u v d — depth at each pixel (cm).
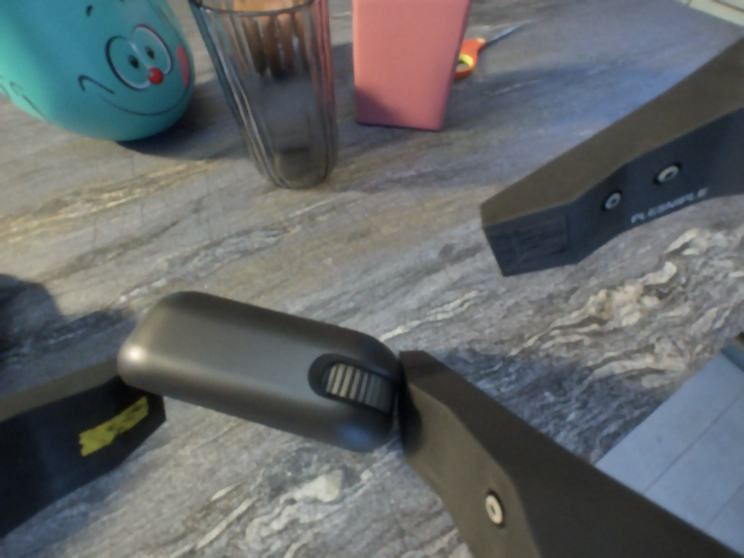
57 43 15.1
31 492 6.2
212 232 18.4
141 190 20.1
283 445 12.4
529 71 31.4
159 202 19.5
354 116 25.6
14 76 15.7
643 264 18.2
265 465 12.0
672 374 14.6
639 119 6.3
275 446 12.4
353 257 17.7
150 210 19.2
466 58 31.4
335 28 35.6
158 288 16.2
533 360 14.7
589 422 13.3
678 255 18.6
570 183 6.4
